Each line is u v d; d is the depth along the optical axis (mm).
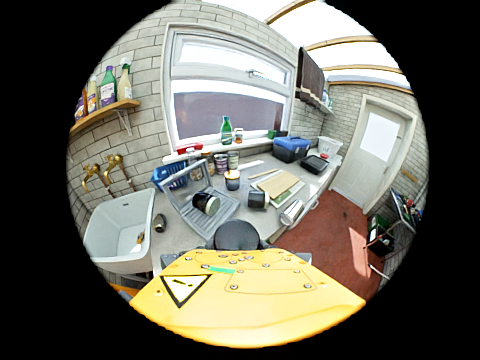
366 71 395
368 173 1133
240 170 660
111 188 298
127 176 361
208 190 427
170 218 309
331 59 562
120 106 171
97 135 158
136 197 400
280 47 477
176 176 275
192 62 343
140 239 356
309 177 624
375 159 968
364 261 425
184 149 519
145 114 326
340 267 525
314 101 561
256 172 649
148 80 247
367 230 787
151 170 470
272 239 910
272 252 69
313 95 515
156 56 194
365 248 568
